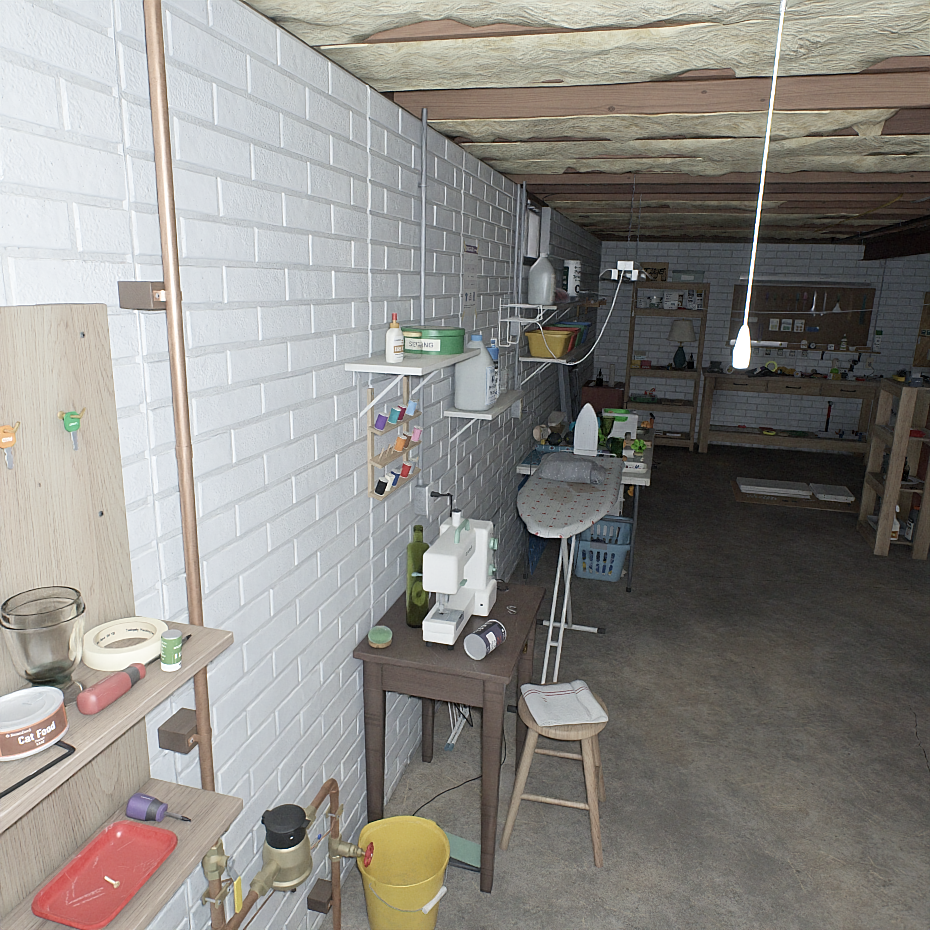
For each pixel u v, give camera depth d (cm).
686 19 136.0
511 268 368.9
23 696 83.0
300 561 171.4
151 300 105.4
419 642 211.7
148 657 97.6
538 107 230.9
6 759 76.9
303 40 164.0
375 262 198.7
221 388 135.0
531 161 321.9
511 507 428.7
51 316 90.9
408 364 185.7
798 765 279.1
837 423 805.4
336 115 168.6
